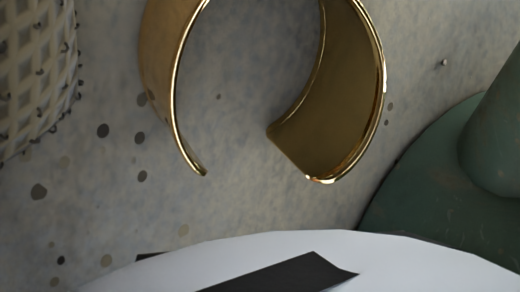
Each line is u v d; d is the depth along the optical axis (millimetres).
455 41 275
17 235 197
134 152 211
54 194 200
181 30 179
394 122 268
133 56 203
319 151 219
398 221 257
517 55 222
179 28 180
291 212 251
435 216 250
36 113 166
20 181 194
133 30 200
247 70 225
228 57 220
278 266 53
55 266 206
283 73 233
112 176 209
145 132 211
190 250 60
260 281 50
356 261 56
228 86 223
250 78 227
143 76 202
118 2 196
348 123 219
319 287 51
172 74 179
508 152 231
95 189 207
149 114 210
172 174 220
